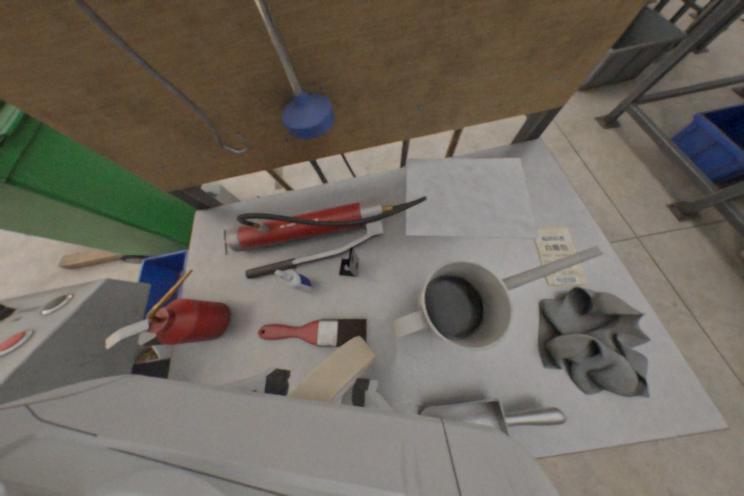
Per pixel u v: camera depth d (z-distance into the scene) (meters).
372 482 0.060
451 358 0.380
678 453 0.885
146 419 0.079
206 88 0.289
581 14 0.284
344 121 0.370
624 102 1.389
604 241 0.425
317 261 0.476
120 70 0.257
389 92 0.337
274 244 0.503
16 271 1.606
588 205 1.316
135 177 1.119
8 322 0.374
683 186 1.295
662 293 1.101
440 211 0.488
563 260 0.286
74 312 0.369
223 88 0.293
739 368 0.962
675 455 0.884
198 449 0.068
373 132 0.402
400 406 0.362
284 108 0.301
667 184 1.310
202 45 0.249
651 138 1.300
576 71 0.358
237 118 0.334
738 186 1.025
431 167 0.535
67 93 0.268
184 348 0.437
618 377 0.319
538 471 0.067
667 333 0.360
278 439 0.073
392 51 0.286
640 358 0.325
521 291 0.408
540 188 0.483
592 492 0.871
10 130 0.706
